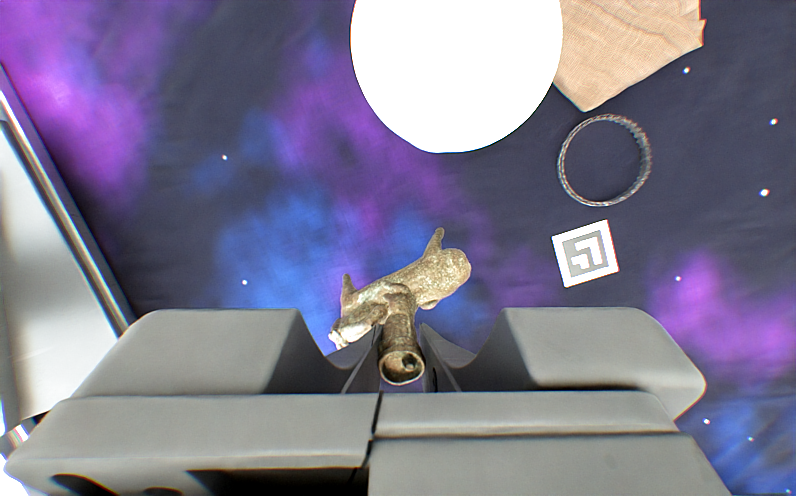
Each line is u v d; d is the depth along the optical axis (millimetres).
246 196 244
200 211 247
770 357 261
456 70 129
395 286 158
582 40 203
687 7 192
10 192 210
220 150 239
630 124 224
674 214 242
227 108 233
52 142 239
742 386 266
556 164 236
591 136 233
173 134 237
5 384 229
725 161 234
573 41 205
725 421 272
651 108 229
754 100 227
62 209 236
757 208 240
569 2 203
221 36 225
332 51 225
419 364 118
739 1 216
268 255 252
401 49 126
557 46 132
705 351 261
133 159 241
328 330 263
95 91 233
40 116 236
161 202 246
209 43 226
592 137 233
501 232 246
